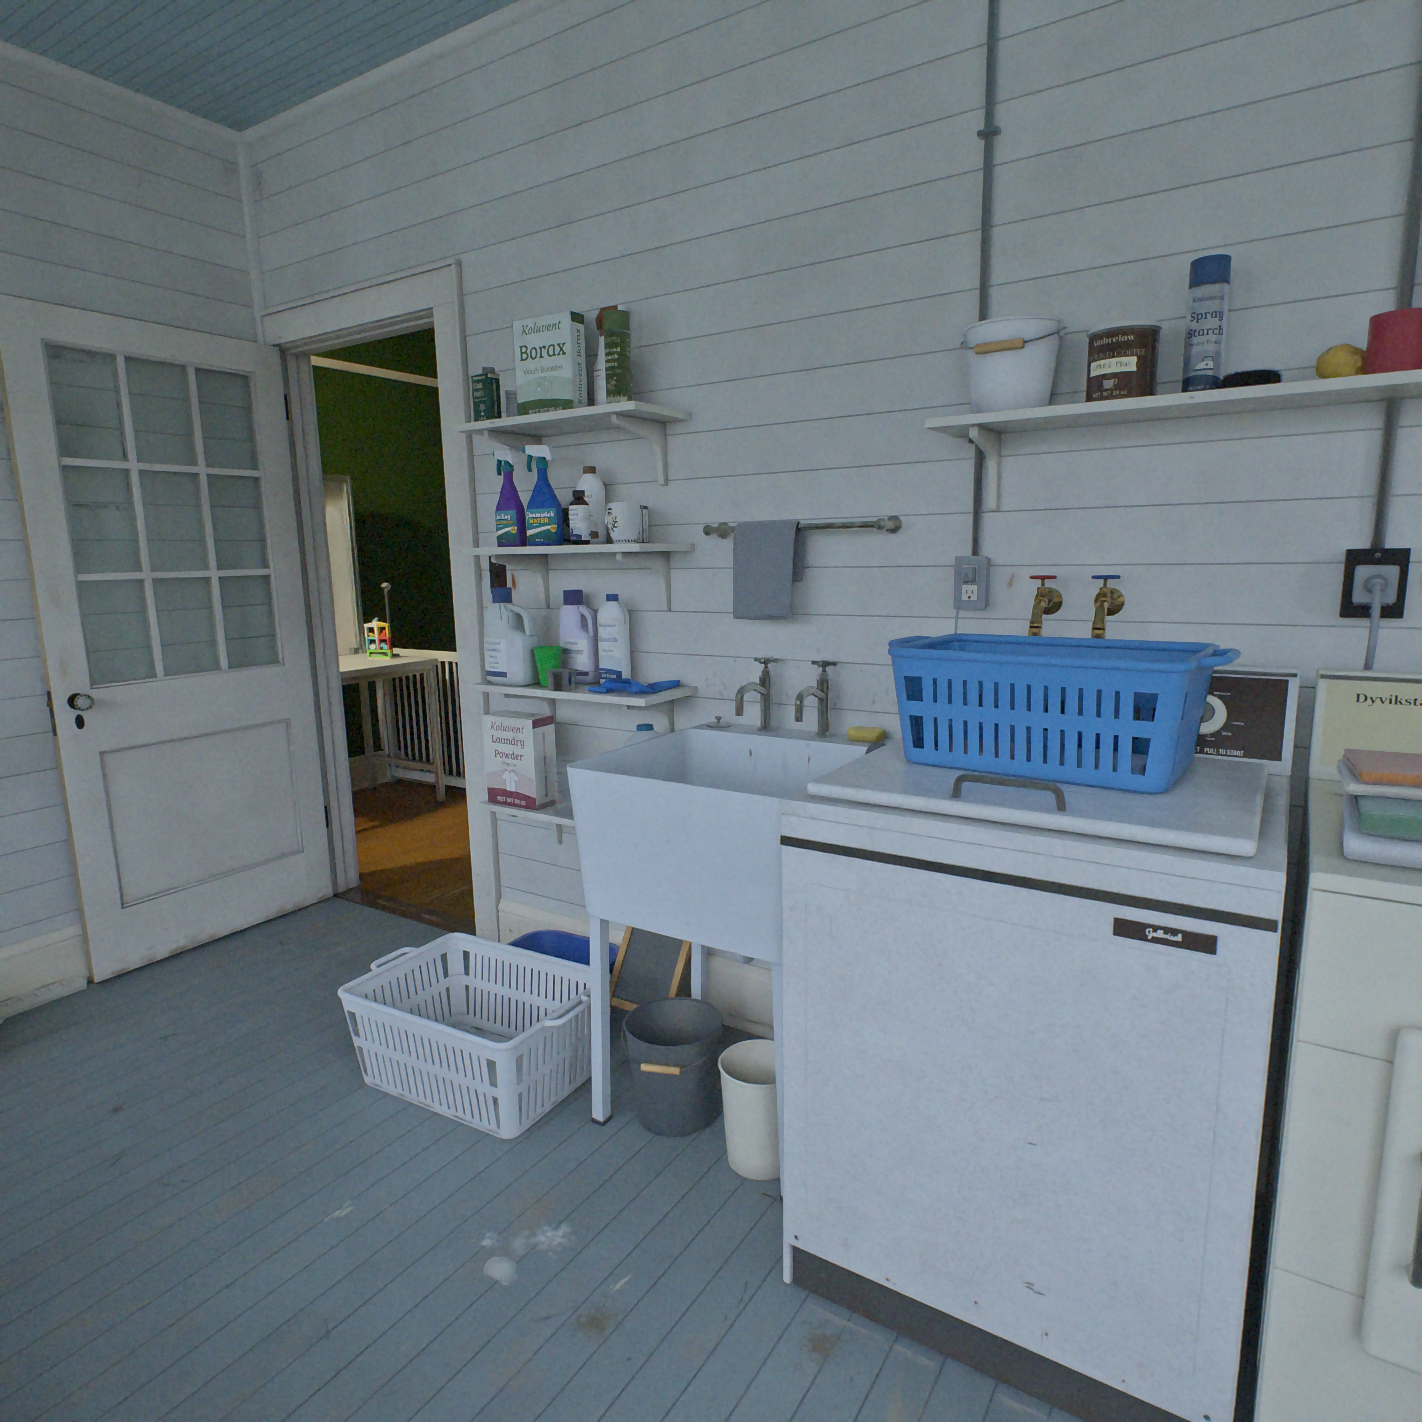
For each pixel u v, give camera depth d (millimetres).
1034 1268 1325
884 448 2053
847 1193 1484
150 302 2894
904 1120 1404
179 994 2768
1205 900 1124
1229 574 1726
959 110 1855
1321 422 1613
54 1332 1556
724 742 2274
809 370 2121
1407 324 1402
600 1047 2053
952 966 1320
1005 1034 1292
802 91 2025
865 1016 1412
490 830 2935
